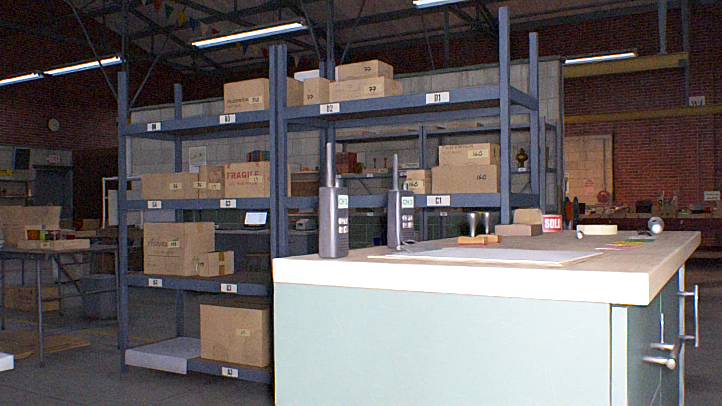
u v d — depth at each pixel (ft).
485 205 9.103
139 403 10.827
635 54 40.732
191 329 17.522
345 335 3.190
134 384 12.012
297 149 25.225
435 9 49.626
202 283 11.830
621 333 2.548
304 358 3.316
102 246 14.960
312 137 24.874
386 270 3.058
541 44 50.141
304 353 3.316
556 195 19.997
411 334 3.008
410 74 22.670
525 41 50.774
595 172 47.864
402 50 56.227
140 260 28.998
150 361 12.490
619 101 47.294
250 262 26.192
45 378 12.432
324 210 3.354
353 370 3.168
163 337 16.440
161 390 11.611
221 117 11.570
